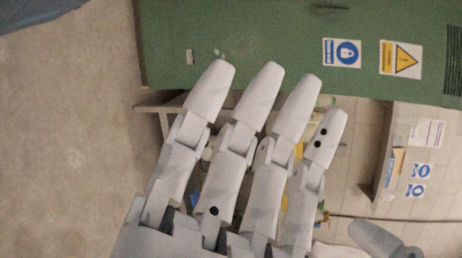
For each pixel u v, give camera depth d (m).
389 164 1.427
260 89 0.106
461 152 1.314
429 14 0.752
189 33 1.215
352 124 1.601
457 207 1.465
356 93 1.050
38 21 0.633
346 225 1.947
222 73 0.098
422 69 0.874
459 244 1.558
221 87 0.098
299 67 1.101
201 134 0.099
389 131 1.323
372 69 0.976
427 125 1.375
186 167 0.091
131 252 0.057
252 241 0.090
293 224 0.104
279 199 0.104
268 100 0.107
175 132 0.094
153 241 0.063
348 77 1.035
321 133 0.117
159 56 1.339
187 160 0.092
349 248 2.001
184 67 1.308
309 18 0.988
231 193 0.095
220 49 1.197
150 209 0.078
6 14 0.354
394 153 1.511
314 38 1.019
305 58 1.073
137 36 1.374
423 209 1.612
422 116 1.372
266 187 0.103
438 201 1.530
